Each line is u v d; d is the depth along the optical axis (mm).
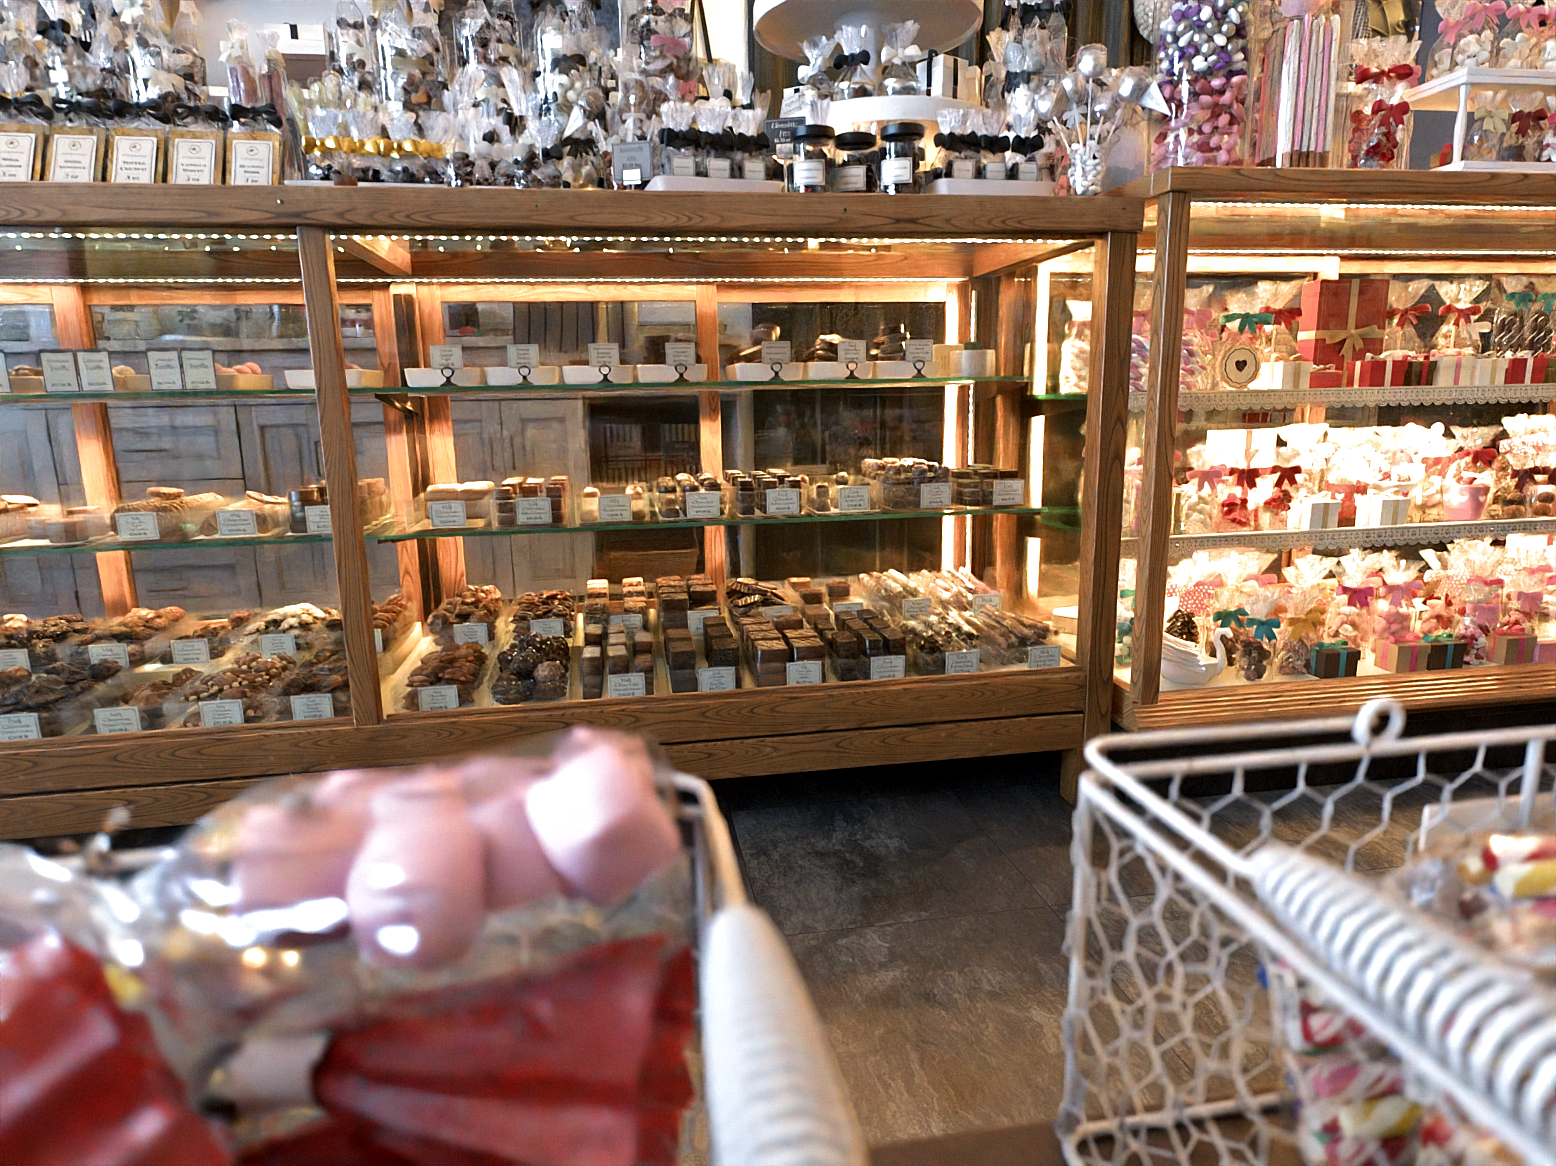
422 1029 219
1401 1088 308
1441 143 2639
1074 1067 320
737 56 3331
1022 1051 1057
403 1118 208
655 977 220
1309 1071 317
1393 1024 183
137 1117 158
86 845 1599
